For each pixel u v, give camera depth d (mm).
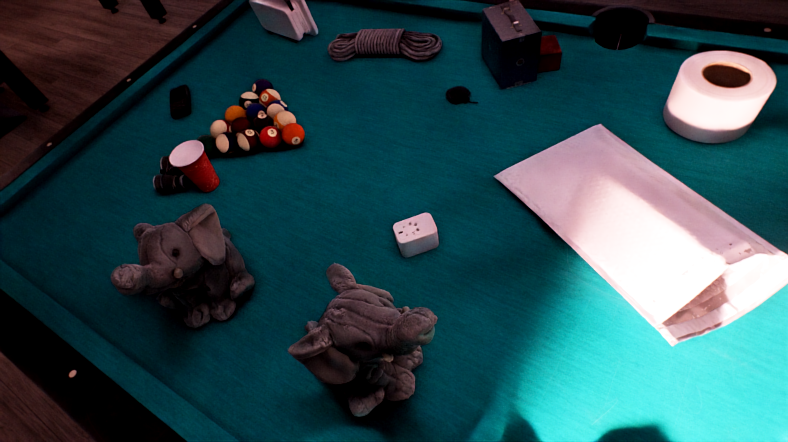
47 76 3161
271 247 939
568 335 722
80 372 801
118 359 802
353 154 1058
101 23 3514
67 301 954
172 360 826
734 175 838
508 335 740
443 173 972
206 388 782
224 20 1507
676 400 641
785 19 2135
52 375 809
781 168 828
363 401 660
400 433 682
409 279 835
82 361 814
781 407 613
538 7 1202
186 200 1070
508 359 717
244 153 1132
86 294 956
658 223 718
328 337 590
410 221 848
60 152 1213
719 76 892
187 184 1098
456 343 748
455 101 1089
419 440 672
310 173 1047
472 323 763
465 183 945
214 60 1424
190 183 1103
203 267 795
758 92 808
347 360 602
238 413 746
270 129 1081
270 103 1142
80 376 796
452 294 801
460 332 757
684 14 1077
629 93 1010
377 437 685
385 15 1395
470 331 755
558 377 688
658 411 637
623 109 985
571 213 810
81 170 1214
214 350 823
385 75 1215
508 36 999
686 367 663
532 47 1016
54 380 803
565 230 803
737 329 681
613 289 753
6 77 2646
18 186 1157
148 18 3412
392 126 1090
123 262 990
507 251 832
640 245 721
